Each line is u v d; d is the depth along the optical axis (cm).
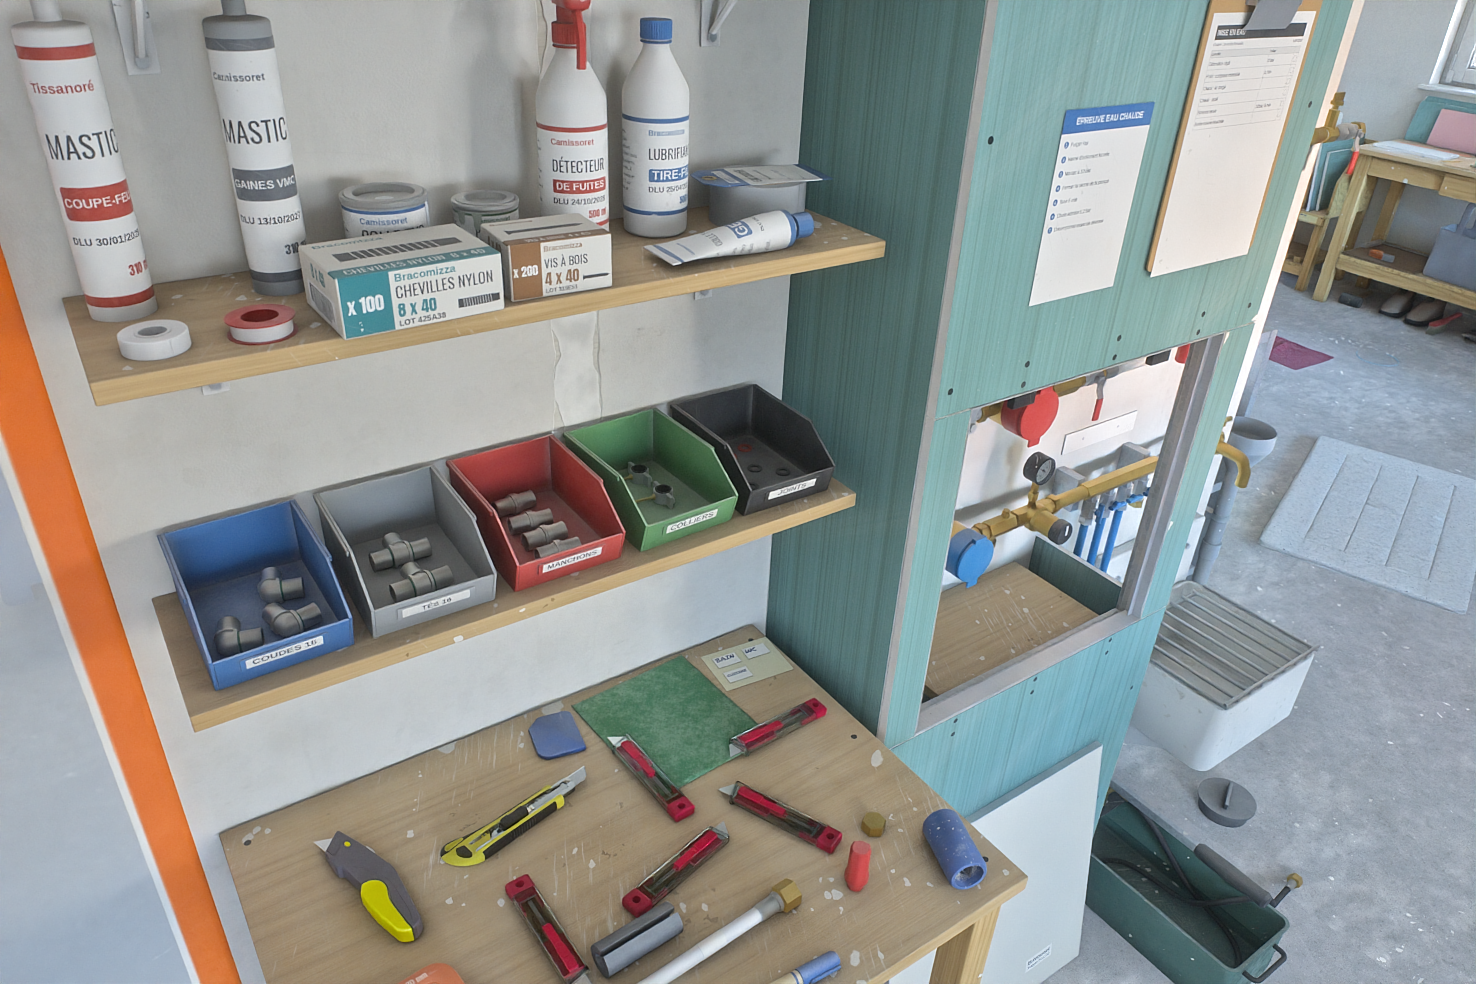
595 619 136.0
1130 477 185.7
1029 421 141.2
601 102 94.6
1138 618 167.8
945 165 102.9
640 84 98.0
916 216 108.1
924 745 145.2
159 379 73.2
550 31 98.4
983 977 179.0
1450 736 255.5
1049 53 99.1
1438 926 206.3
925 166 105.2
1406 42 524.5
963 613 175.4
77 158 74.2
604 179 98.3
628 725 134.0
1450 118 512.2
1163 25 106.8
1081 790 179.1
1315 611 299.8
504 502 114.1
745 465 127.7
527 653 131.8
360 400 103.8
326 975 102.0
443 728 129.3
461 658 126.0
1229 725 196.2
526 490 118.6
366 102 91.7
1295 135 130.7
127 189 78.1
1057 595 181.1
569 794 123.9
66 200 75.7
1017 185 104.8
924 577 126.5
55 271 83.7
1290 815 230.9
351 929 106.6
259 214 83.2
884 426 121.3
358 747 122.9
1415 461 386.7
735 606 151.0
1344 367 465.5
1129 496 188.2
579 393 118.7
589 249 89.2
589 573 107.1
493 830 117.3
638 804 123.0
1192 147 118.3
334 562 104.9
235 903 122.6
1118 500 189.5
